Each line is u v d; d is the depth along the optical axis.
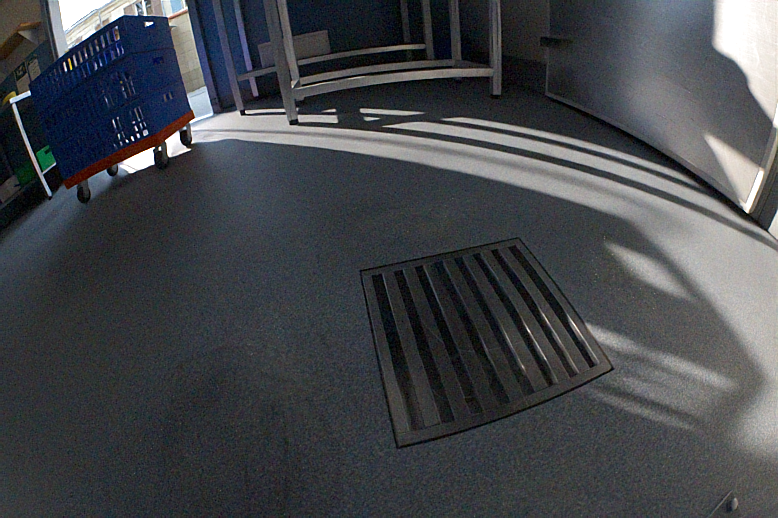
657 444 0.187
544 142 0.756
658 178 0.578
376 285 0.455
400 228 0.502
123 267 0.518
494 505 0.193
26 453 0.178
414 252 0.453
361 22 1.740
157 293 0.442
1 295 0.515
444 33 1.868
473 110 1.031
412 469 0.230
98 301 0.441
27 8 0.674
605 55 0.748
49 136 0.711
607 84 0.799
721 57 0.330
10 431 0.193
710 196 0.502
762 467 0.096
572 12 0.794
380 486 0.220
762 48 0.194
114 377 0.311
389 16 1.740
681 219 0.444
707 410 0.187
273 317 0.384
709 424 0.174
